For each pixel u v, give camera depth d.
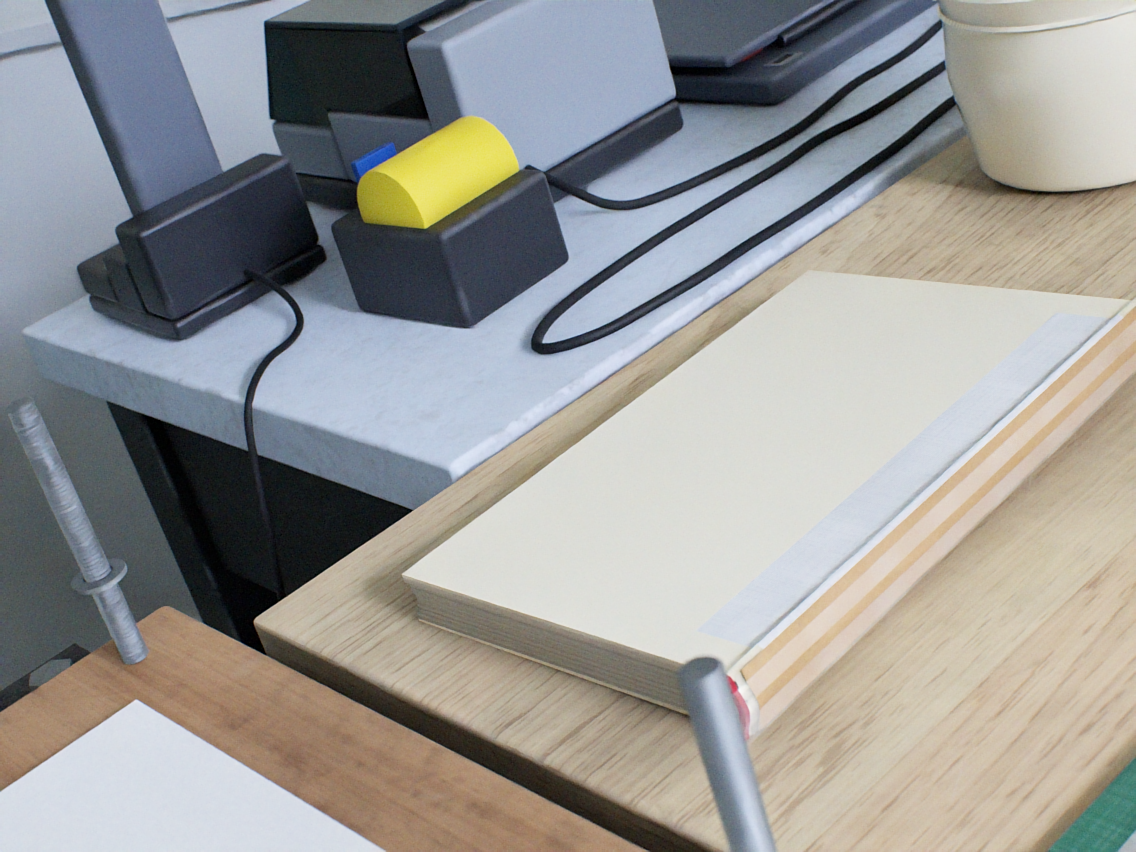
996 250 0.697
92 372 0.895
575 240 0.834
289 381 0.780
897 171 0.805
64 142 1.448
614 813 0.473
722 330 0.703
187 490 0.961
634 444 0.599
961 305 0.621
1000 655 0.476
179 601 1.672
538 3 0.846
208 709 0.482
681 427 0.600
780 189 0.818
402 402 0.727
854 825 0.434
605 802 0.474
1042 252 0.684
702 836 0.447
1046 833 0.414
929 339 0.605
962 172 0.776
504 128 0.846
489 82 0.835
